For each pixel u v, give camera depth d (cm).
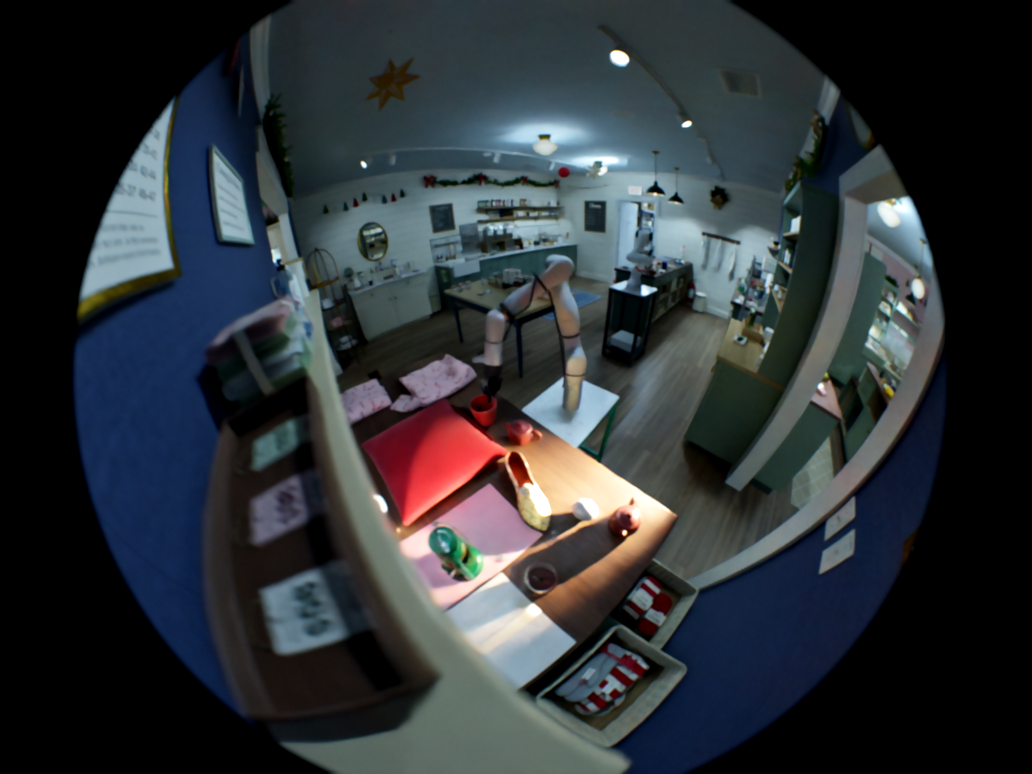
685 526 126.6
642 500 69.2
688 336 335.1
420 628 8.1
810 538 26.5
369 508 14.0
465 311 457.8
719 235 329.4
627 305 331.7
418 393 112.6
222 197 22.4
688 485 151.0
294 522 11.7
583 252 589.7
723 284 367.6
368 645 6.6
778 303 105.3
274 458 16.1
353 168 221.5
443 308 483.7
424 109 122.2
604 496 72.6
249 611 5.4
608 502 70.7
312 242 284.1
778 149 78.8
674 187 345.8
